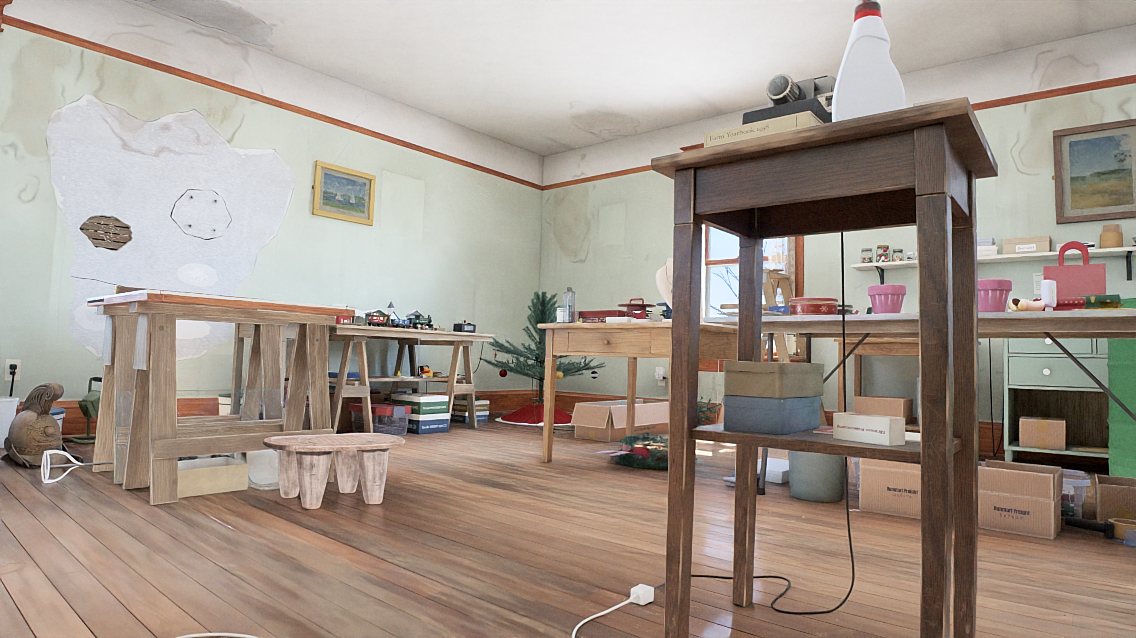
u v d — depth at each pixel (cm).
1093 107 371.5
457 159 572.0
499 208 614.4
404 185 530.2
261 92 438.6
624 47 423.4
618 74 464.9
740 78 464.0
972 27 377.0
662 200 567.2
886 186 101.3
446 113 550.9
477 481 275.8
